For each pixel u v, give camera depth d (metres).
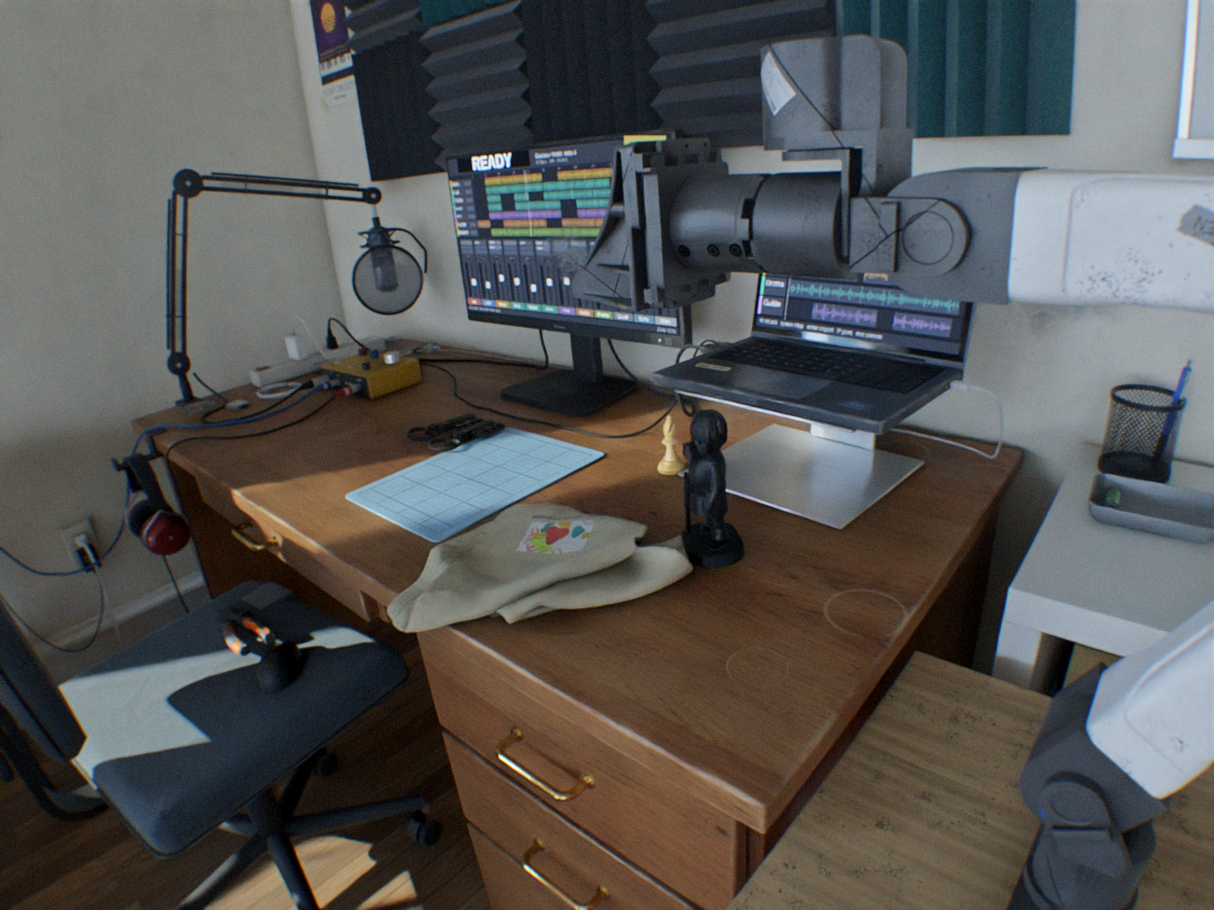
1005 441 0.960
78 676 1.043
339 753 1.491
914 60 0.836
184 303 1.400
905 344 0.879
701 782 0.488
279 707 0.967
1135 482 0.723
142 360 1.683
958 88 0.806
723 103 1.032
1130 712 0.322
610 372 1.431
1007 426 0.951
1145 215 0.259
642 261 0.437
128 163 1.562
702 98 1.038
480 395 1.341
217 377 1.838
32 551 1.555
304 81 1.831
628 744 0.533
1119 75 0.724
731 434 1.063
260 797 1.113
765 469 0.926
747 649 0.606
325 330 2.052
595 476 0.963
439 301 1.740
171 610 1.837
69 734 0.696
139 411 1.700
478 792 0.816
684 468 0.955
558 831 0.709
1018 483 0.966
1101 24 0.716
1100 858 0.341
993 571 1.032
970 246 0.302
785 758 0.490
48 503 1.568
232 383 1.873
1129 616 0.550
